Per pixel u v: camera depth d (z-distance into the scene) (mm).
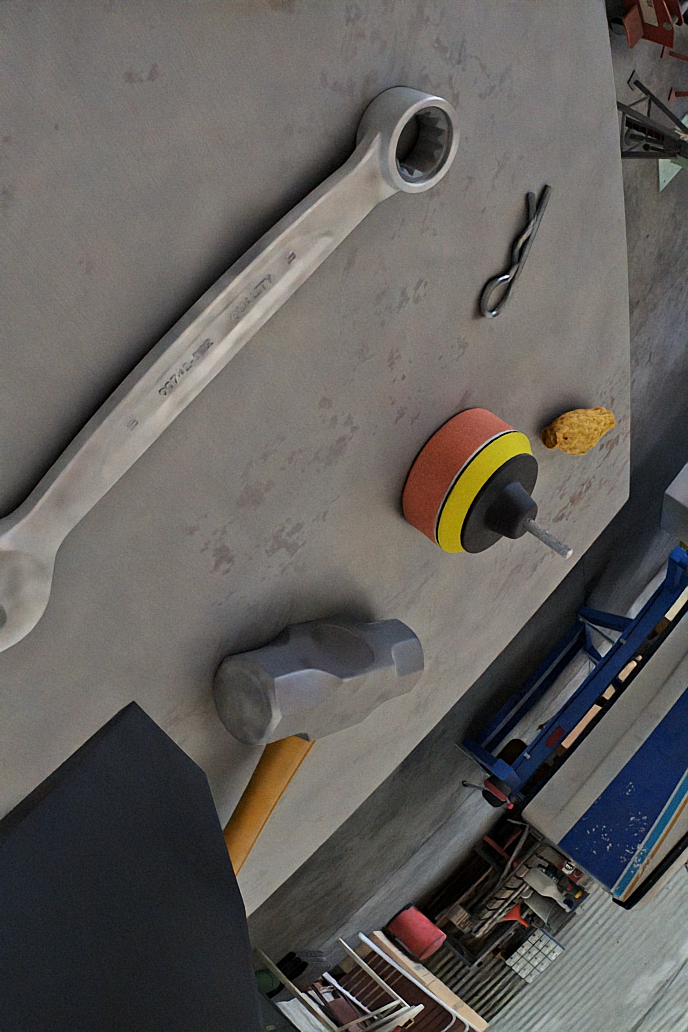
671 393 3444
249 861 585
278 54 227
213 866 57
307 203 261
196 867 55
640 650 4103
